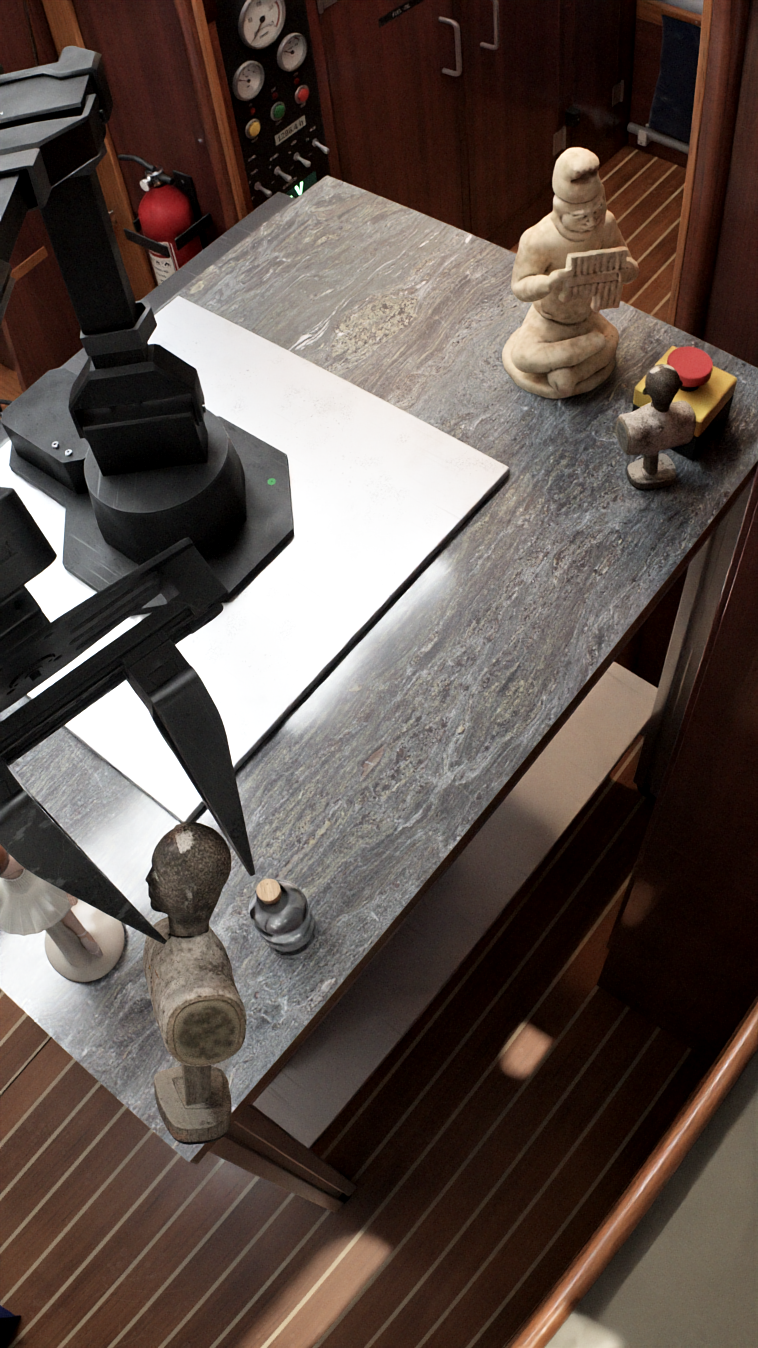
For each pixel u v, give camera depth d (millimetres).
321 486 997
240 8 1402
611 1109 1543
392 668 911
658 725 1573
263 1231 1500
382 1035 1396
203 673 915
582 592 930
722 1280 677
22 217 547
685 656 1417
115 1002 797
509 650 910
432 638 921
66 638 413
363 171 1847
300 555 963
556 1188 1496
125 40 1421
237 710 895
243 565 952
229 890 832
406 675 907
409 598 942
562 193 870
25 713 400
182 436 886
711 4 862
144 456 903
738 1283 675
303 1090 1370
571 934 1675
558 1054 1589
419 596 942
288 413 1044
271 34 1479
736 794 937
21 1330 1443
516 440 1015
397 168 1919
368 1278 1457
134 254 1854
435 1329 1413
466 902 1471
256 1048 773
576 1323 674
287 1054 783
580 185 858
